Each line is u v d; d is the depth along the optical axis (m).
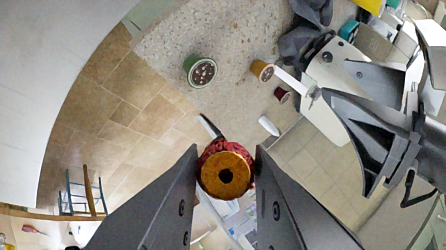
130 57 0.821
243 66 0.216
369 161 0.101
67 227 0.443
